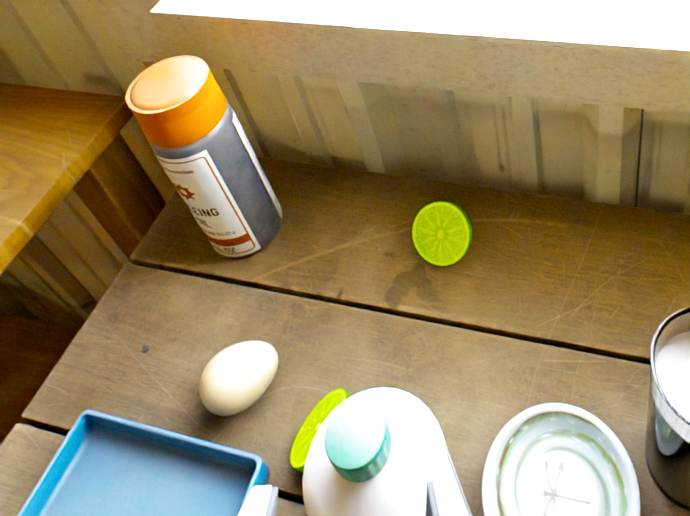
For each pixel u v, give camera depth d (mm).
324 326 520
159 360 514
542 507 404
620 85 488
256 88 642
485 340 496
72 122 642
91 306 1151
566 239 555
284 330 521
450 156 629
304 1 528
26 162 606
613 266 531
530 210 582
